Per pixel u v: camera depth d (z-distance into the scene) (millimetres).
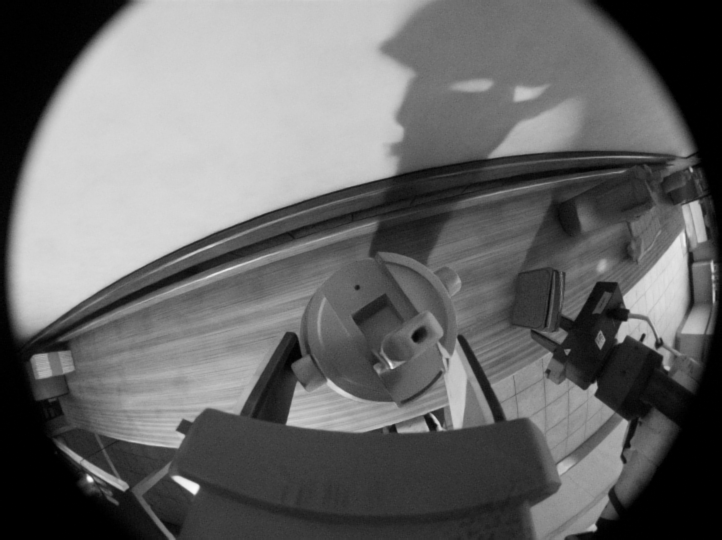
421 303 109
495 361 353
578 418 1316
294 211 248
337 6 59
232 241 254
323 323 102
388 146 190
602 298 163
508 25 69
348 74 103
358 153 190
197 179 144
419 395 105
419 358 102
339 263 365
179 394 338
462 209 376
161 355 344
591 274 370
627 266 374
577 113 157
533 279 312
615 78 85
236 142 127
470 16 67
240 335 352
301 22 63
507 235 373
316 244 341
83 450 1113
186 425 58
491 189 333
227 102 93
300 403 344
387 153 202
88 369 330
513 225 375
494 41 83
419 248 368
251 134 126
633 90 90
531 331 300
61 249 105
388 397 92
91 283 199
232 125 111
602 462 922
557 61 90
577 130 196
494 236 372
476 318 360
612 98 117
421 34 81
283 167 176
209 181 154
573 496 822
